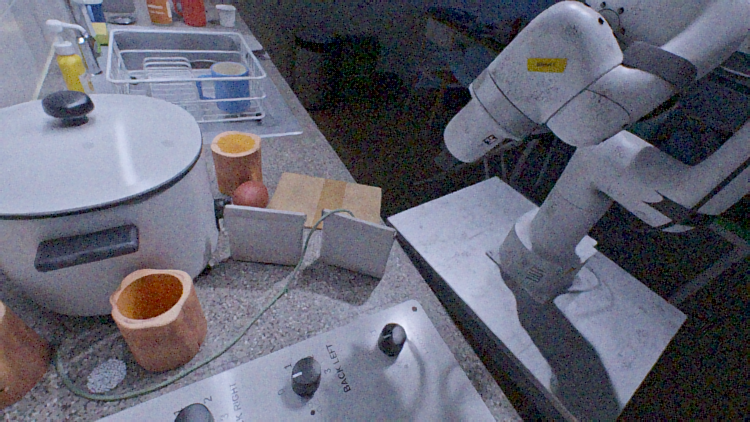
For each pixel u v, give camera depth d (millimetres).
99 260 328
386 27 3035
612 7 291
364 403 402
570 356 506
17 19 768
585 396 464
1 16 698
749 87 3685
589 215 499
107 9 1240
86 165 337
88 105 360
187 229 420
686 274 2080
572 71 269
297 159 757
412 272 570
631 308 598
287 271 530
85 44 825
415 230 655
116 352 404
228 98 784
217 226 512
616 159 438
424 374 439
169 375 395
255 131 807
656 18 272
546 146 3094
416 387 425
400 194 2201
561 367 490
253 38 1194
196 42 1247
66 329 414
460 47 3560
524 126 315
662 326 579
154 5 1186
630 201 430
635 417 1366
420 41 3290
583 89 269
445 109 3337
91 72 862
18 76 712
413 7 3031
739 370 1618
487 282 587
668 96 268
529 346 507
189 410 344
